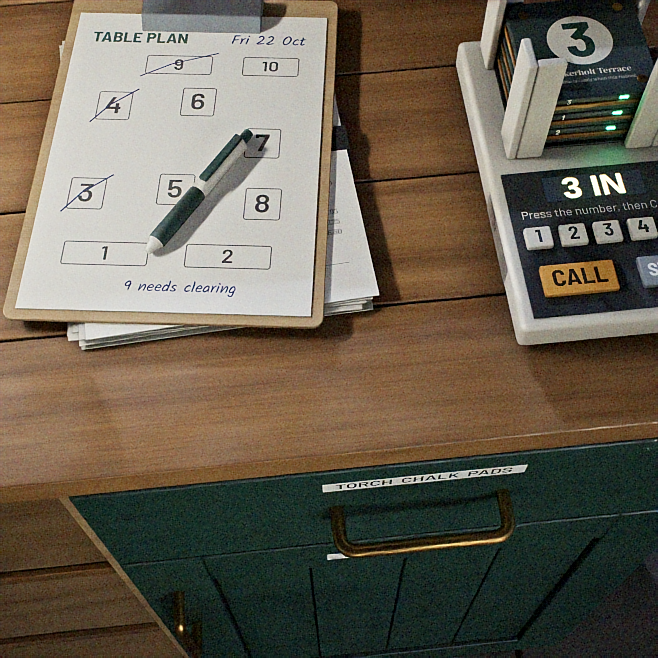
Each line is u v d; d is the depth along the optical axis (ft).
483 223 2.415
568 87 2.277
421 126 2.568
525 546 3.052
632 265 2.230
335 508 2.435
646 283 2.191
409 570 3.168
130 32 2.674
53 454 2.130
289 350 2.248
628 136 2.366
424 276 2.342
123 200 2.398
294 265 2.301
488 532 2.404
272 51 2.635
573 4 2.407
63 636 3.692
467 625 4.070
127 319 2.240
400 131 2.560
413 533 2.719
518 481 2.413
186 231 2.351
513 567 3.274
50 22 2.765
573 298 2.189
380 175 2.491
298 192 2.405
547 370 2.216
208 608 3.243
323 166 2.449
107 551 2.802
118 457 2.124
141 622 3.716
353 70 2.666
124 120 2.522
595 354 2.234
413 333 2.266
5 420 2.170
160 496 2.242
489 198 2.369
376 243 2.389
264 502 2.355
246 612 3.452
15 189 2.481
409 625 3.948
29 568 2.948
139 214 2.377
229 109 2.537
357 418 2.163
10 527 3.010
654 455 2.344
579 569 3.295
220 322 2.233
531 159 2.387
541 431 2.144
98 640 4.639
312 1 2.731
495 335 2.261
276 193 2.404
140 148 2.477
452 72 2.659
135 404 2.186
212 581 2.966
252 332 2.272
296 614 3.562
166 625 3.399
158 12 2.659
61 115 2.533
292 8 2.719
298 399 2.187
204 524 2.457
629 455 2.325
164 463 2.116
